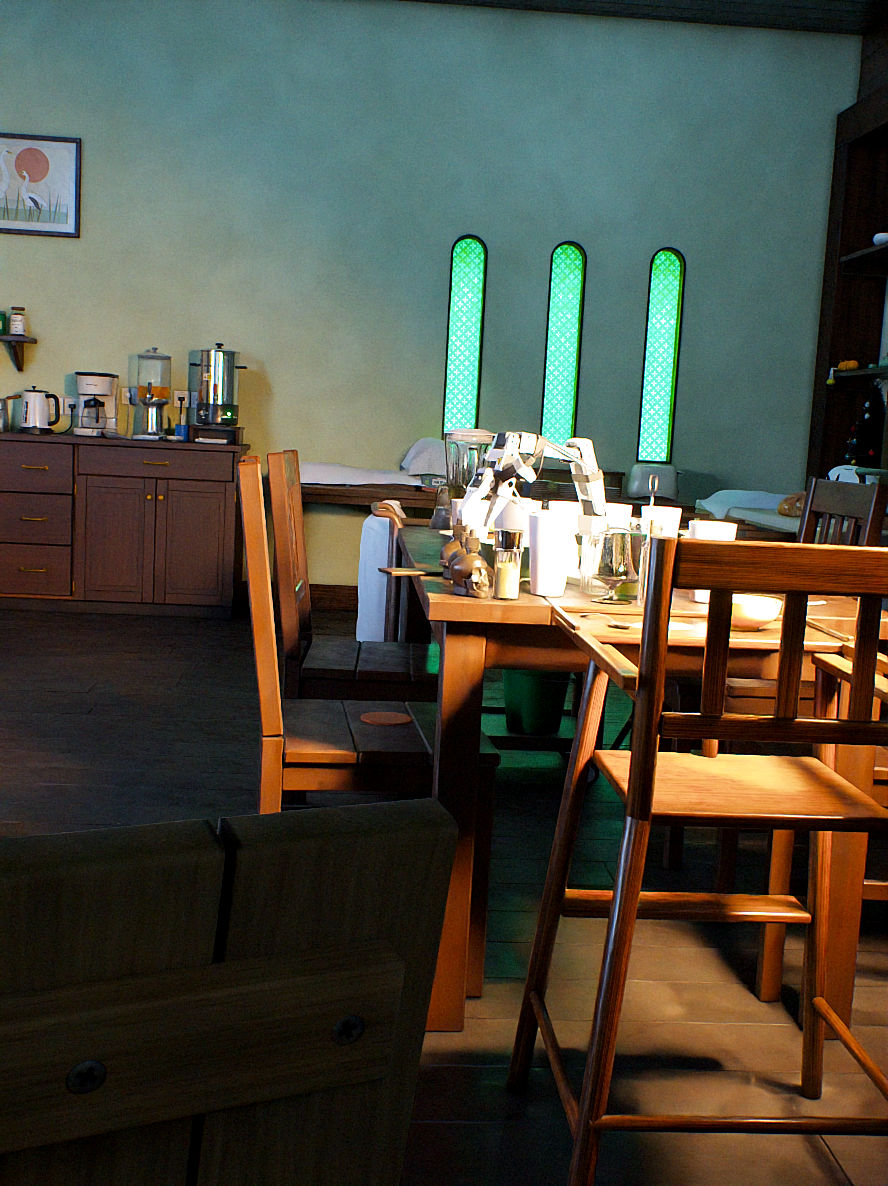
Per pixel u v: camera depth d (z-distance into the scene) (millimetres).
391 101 6911
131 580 6590
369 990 261
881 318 7029
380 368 7081
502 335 7103
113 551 6566
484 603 2113
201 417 6749
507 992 2406
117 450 6503
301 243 6971
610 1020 1574
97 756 3900
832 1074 2158
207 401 6727
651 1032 2275
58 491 6509
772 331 7198
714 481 7282
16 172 6820
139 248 6919
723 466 7274
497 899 2881
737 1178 1839
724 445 7260
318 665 3077
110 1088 241
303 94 6877
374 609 4229
